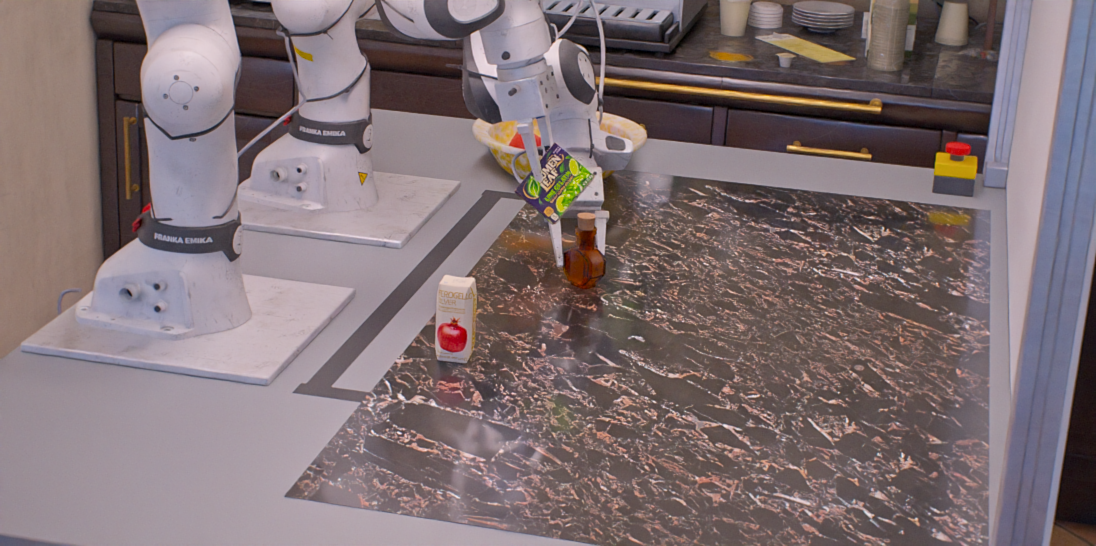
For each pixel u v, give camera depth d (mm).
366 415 2134
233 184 2305
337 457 2025
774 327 2464
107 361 2242
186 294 2291
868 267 2715
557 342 2377
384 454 2038
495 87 2418
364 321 2416
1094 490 3871
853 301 2574
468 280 2278
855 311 2537
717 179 3112
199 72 2151
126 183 4151
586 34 3830
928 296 2608
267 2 4135
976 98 3650
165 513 1885
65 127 4033
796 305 2548
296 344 2300
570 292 2555
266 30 3973
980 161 3695
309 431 2088
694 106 3806
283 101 4034
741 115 3787
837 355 2380
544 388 2233
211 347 2278
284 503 1918
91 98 4135
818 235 2847
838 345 2413
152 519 1872
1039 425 1552
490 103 2581
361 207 2827
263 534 1852
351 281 2558
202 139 2224
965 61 3895
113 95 4134
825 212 2961
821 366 2342
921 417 2205
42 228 3988
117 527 1853
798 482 2021
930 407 2235
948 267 2732
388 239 2699
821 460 2077
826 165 3224
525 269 2636
